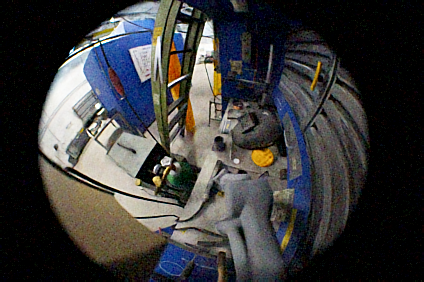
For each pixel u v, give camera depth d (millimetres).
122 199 1278
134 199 1289
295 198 230
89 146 2476
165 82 532
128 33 243
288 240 132
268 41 349
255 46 447
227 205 134
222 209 432
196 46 529
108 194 70
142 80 1612
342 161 79
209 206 449
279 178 473
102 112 1237
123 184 1462
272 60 380
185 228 368
